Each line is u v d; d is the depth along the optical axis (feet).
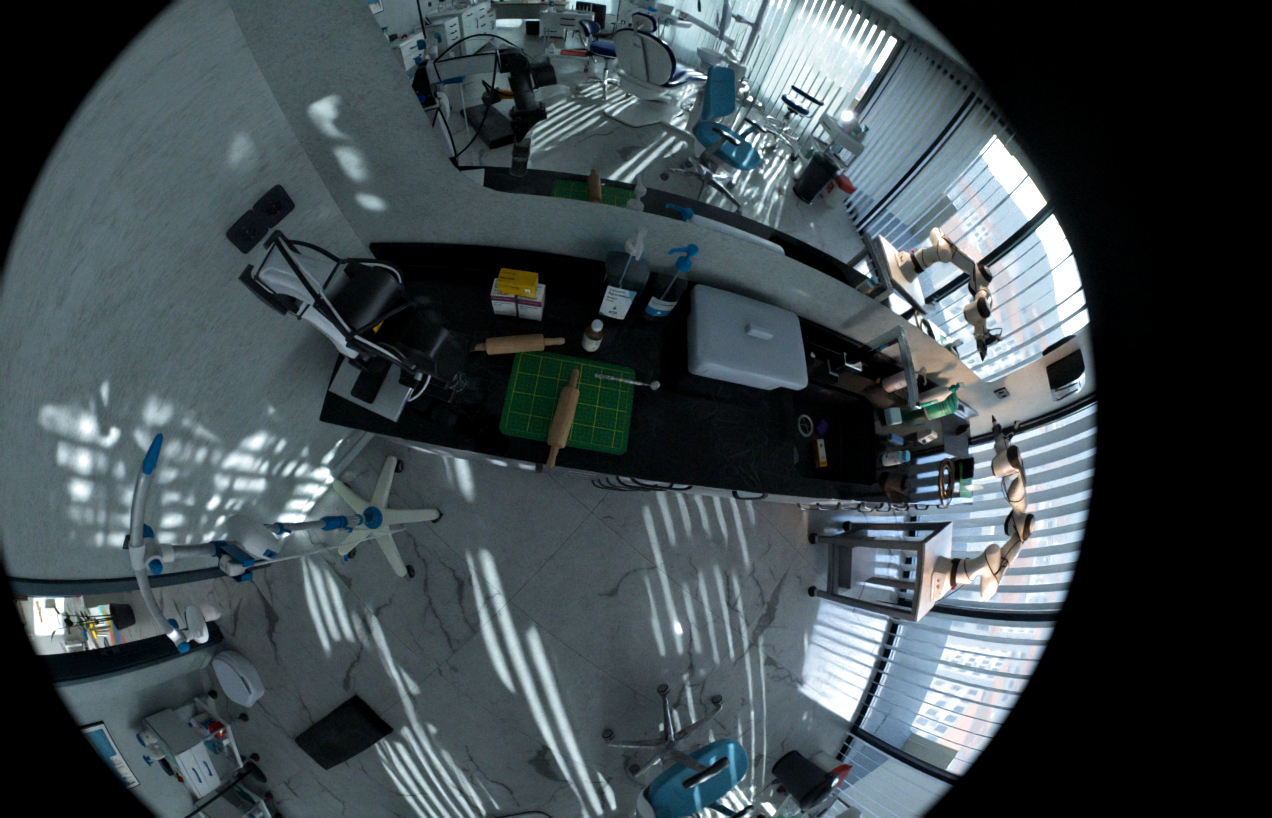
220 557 1.378
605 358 2.627
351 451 5.043
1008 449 1.154
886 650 4.026
